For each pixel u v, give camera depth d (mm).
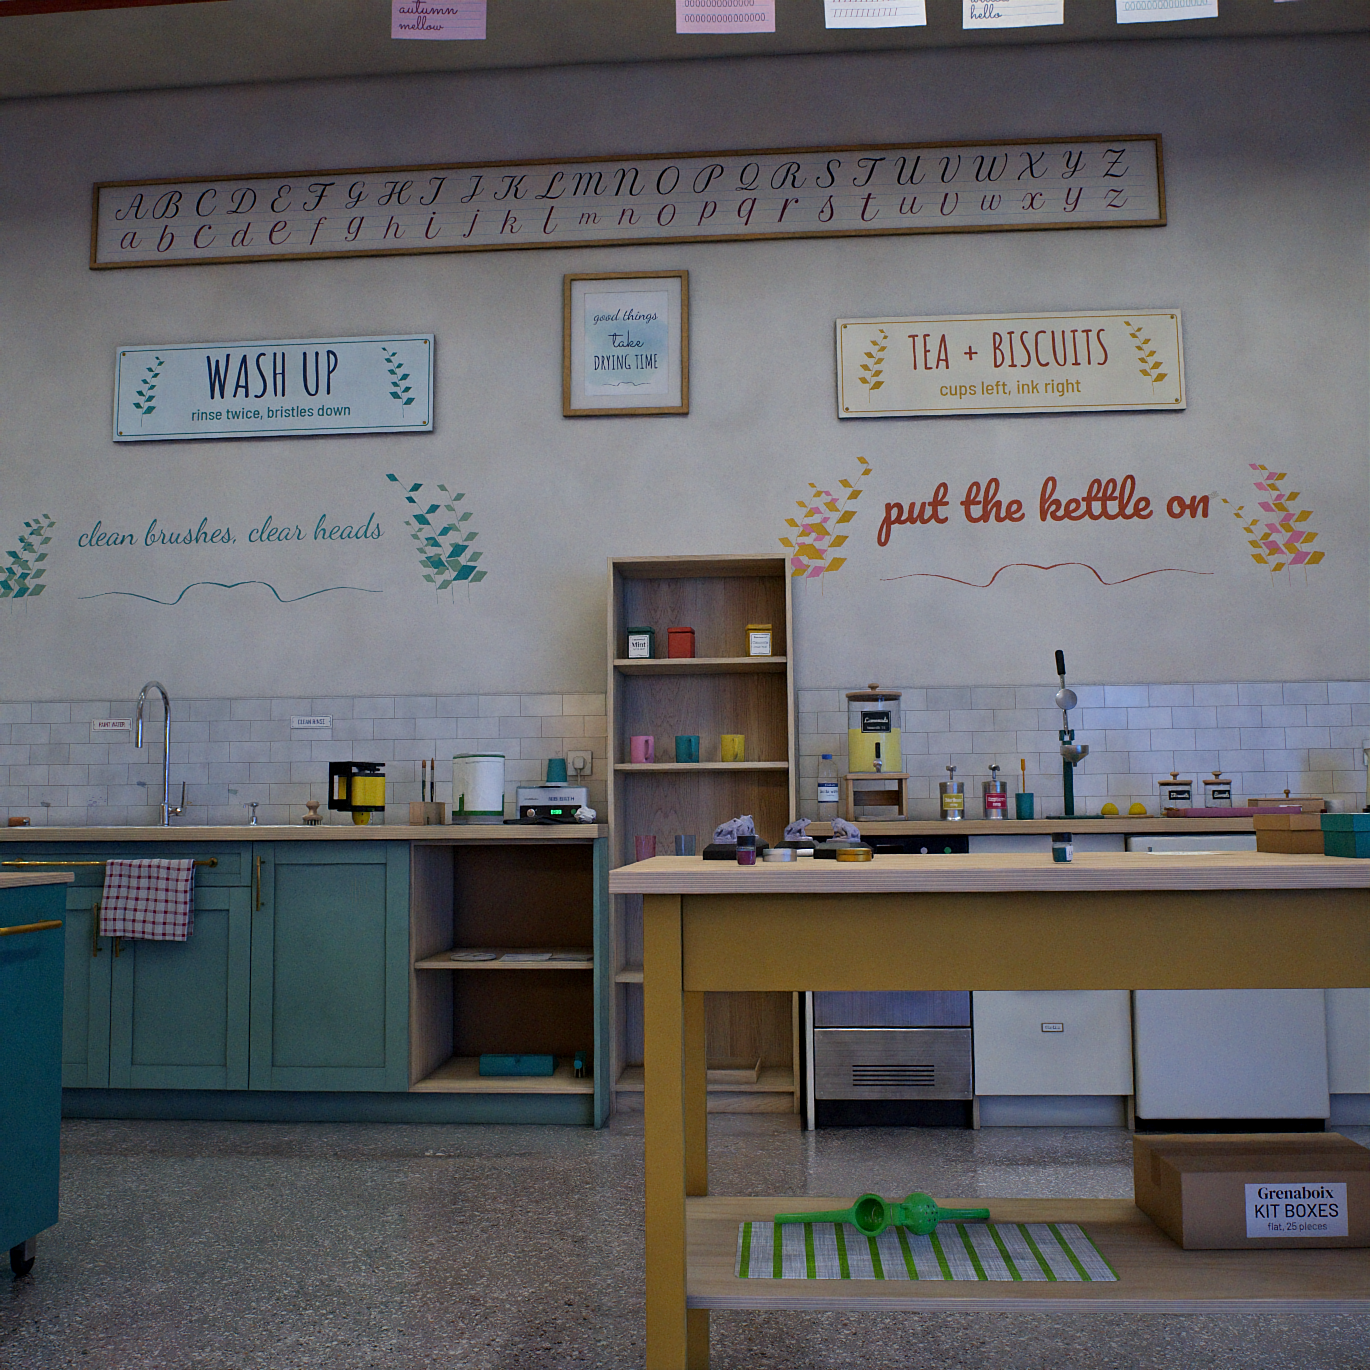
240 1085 4167
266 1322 2499
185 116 5106
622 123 4973
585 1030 4640
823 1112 4094
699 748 4706
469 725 4786
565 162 4955
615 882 1752
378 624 4854
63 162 5126
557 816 4392
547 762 4752
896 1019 4035
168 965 4229
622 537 4820
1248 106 4807
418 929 4255
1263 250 4752
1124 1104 4027
